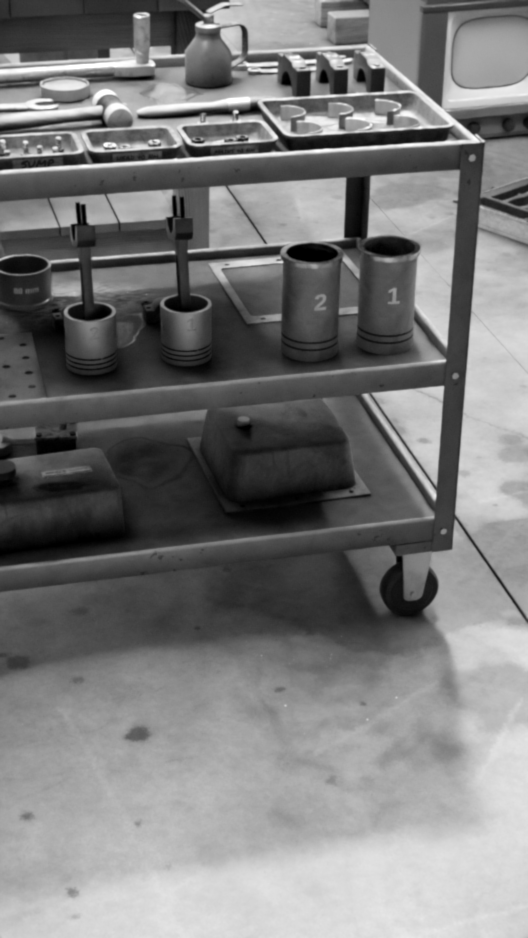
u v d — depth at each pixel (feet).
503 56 16.702
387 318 8.679
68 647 9.098
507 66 16.775
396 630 9.288
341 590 9.635
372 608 9.477
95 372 8.503
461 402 8.697
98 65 9.009
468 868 7.621
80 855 7.658
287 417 9.512
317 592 9.613
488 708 8.675
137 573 8.717
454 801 8.027
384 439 9.930
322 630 9.277
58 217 12.143
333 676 8.901
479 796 8.062
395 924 7.304
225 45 8.940
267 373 8.557
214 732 8.466
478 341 12.692
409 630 9.289
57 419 8.188
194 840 7.758
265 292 9.485
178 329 8.522
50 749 8.327
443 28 16.217
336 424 9.445
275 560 9.909
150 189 7.751
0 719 8.533
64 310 8.488
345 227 10.079
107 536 8.890
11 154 7.900
